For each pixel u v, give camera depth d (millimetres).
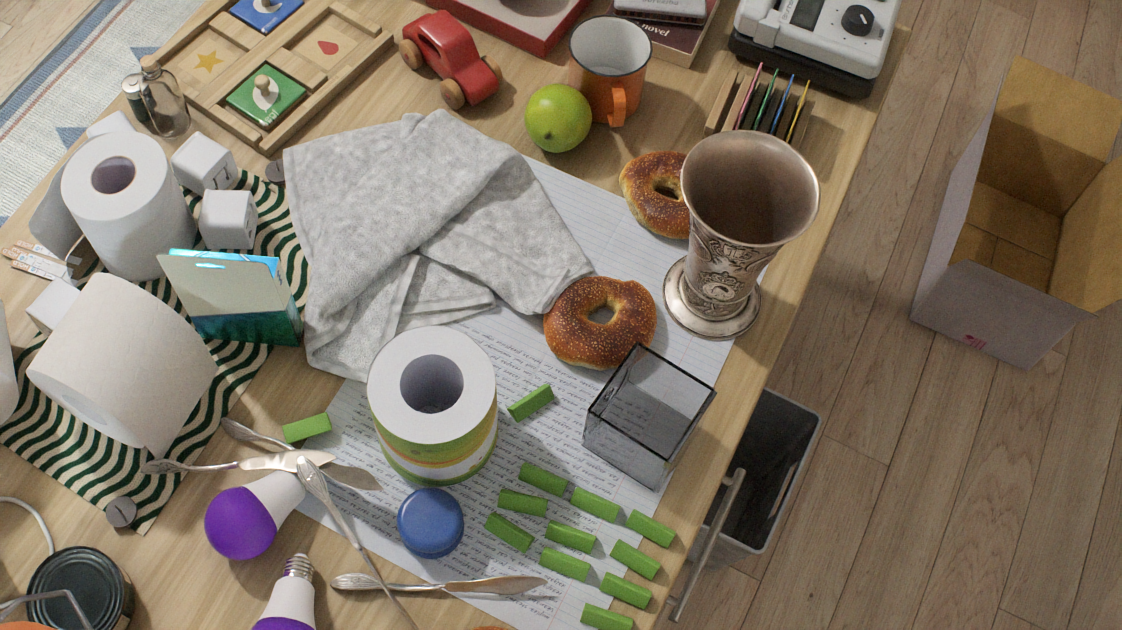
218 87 1030
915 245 1863
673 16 1067
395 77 1061
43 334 903
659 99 1055
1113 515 1609
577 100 973
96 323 778
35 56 2043
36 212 850
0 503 825
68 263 942
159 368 797
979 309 1667
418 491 807
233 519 767
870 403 1705
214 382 885
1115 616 1524
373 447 861
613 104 1006
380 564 813
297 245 955
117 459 847
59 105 1973
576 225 975
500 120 1036
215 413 871
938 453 1661
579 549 819
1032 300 1569
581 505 835
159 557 809
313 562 812
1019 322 1642
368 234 916
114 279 799
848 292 1809
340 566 811
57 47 2053
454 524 793
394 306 908
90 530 817
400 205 936
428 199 940
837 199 1000
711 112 1019
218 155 949
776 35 1027
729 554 1396
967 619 1524
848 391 1715
